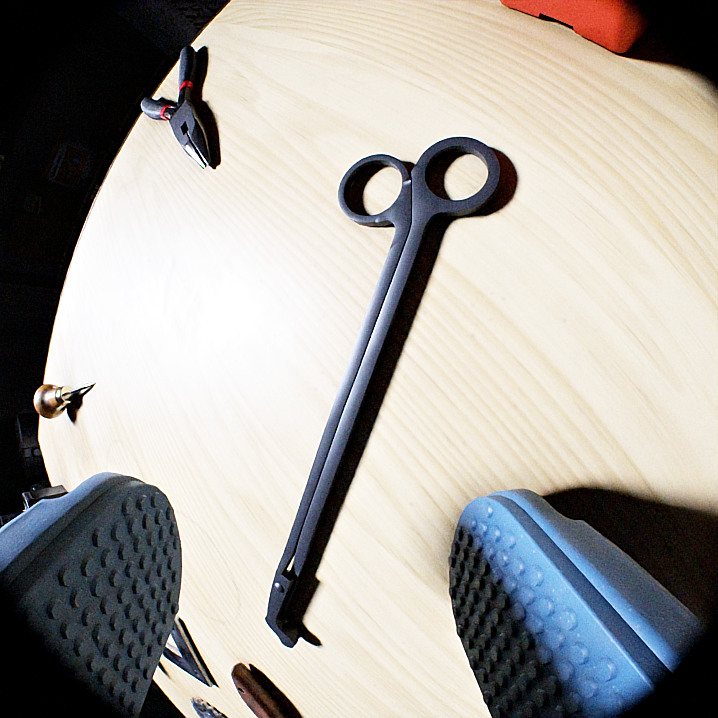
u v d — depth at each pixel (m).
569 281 0.062
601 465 0.058
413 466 0.077
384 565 0.080
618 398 0.057
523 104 0.064
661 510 0.051
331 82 0.087
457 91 0.071
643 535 0.053
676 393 0.051
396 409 0.078
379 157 0.076
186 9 0.476
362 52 0.083
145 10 0.373
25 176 0.660
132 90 0.694
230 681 0.116
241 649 0.108
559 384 0.063
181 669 0.142
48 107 0.627
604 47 0.051
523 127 0.064
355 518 0.083
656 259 0.053
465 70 0.069
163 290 0.121
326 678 0.089
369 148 0.081
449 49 0.071
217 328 0.105
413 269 0.075
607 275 0.058
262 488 0.097
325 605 0.088
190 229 0.114
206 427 0.108
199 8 0.490
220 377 0.104
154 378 0.124
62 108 0.679
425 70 0.074
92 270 0.163
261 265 0.097
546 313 0.064
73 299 0.181
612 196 0.057
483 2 0.065
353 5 0.084
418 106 0.075
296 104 0.093
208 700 0.133
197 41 0.131
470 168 0.070
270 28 0.102
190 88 0.119
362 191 0.082
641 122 0.051
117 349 0.141
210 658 0.122
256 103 0.101
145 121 0.146
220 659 0.117
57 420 0.208
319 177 0.088
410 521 0.077
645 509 0.053
